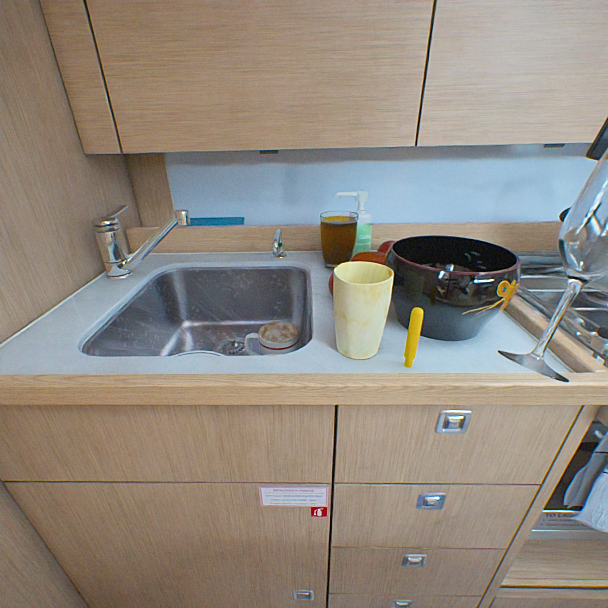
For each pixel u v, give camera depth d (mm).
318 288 648
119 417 424
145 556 587
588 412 403
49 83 595
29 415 426
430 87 618
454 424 410
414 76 610
